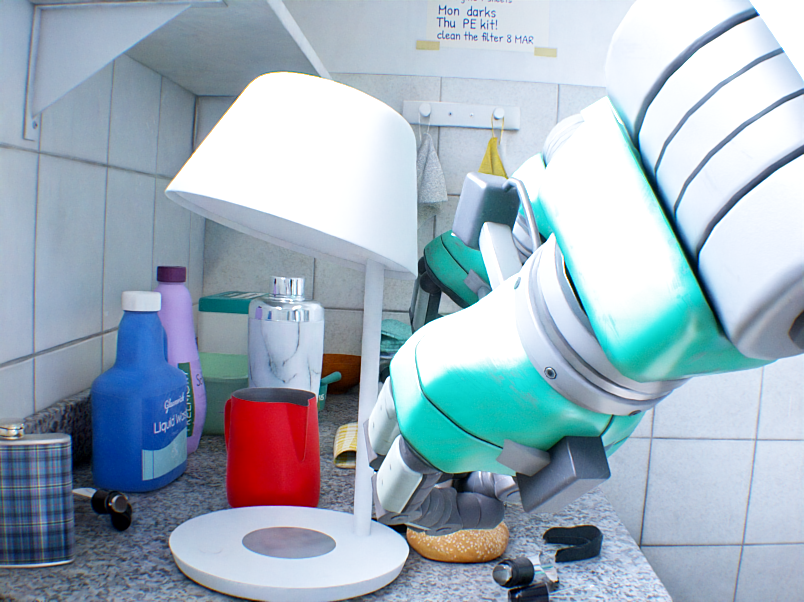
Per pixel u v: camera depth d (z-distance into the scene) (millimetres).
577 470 267
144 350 864
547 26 1496
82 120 940
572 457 269
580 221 229
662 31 201
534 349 256
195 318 1499
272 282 1041
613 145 221
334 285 1533
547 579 637
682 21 196
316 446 831
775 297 178
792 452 1536
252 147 595
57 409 867
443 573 686
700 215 195
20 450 615
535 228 307
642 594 647
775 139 178
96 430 839
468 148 1510
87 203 975
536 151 1508
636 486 1547
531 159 713
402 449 299
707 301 212
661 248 207
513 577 609
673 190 206
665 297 206
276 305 1015
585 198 227
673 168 203
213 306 1327
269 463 797
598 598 640
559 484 272
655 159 211
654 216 210
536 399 263
